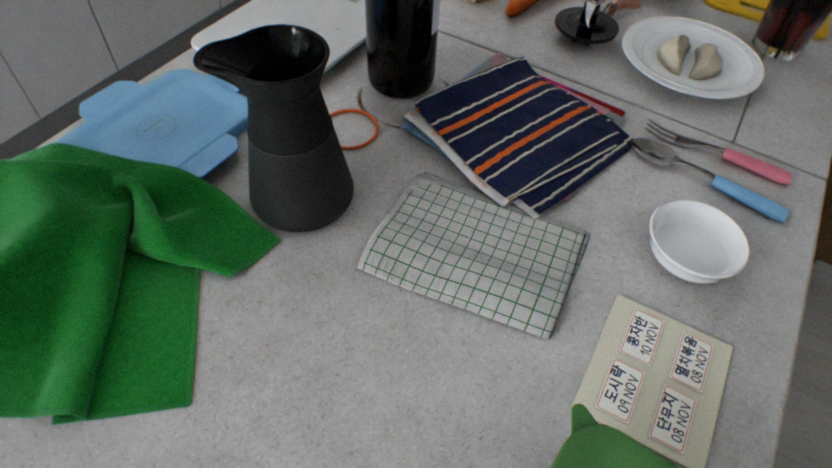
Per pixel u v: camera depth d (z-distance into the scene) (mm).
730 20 745
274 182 440
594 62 666
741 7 756
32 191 437
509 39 690
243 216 491
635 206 519
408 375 405
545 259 471
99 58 1730
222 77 378
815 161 570
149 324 421
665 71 649
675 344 425
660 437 378
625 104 616
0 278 392
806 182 549
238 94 580
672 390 400
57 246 419
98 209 458
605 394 397
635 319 437
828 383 1335
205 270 448
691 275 445
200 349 412
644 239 494
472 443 376
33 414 373
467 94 577
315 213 465
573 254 476
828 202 1300
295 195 448
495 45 680
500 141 544
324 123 428
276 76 428
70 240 426
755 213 519
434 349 419
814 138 594
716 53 643
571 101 590
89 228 437
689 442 377
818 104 633
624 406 391
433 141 550
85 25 1641
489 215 498
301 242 478
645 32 688
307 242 478
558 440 379
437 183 521
